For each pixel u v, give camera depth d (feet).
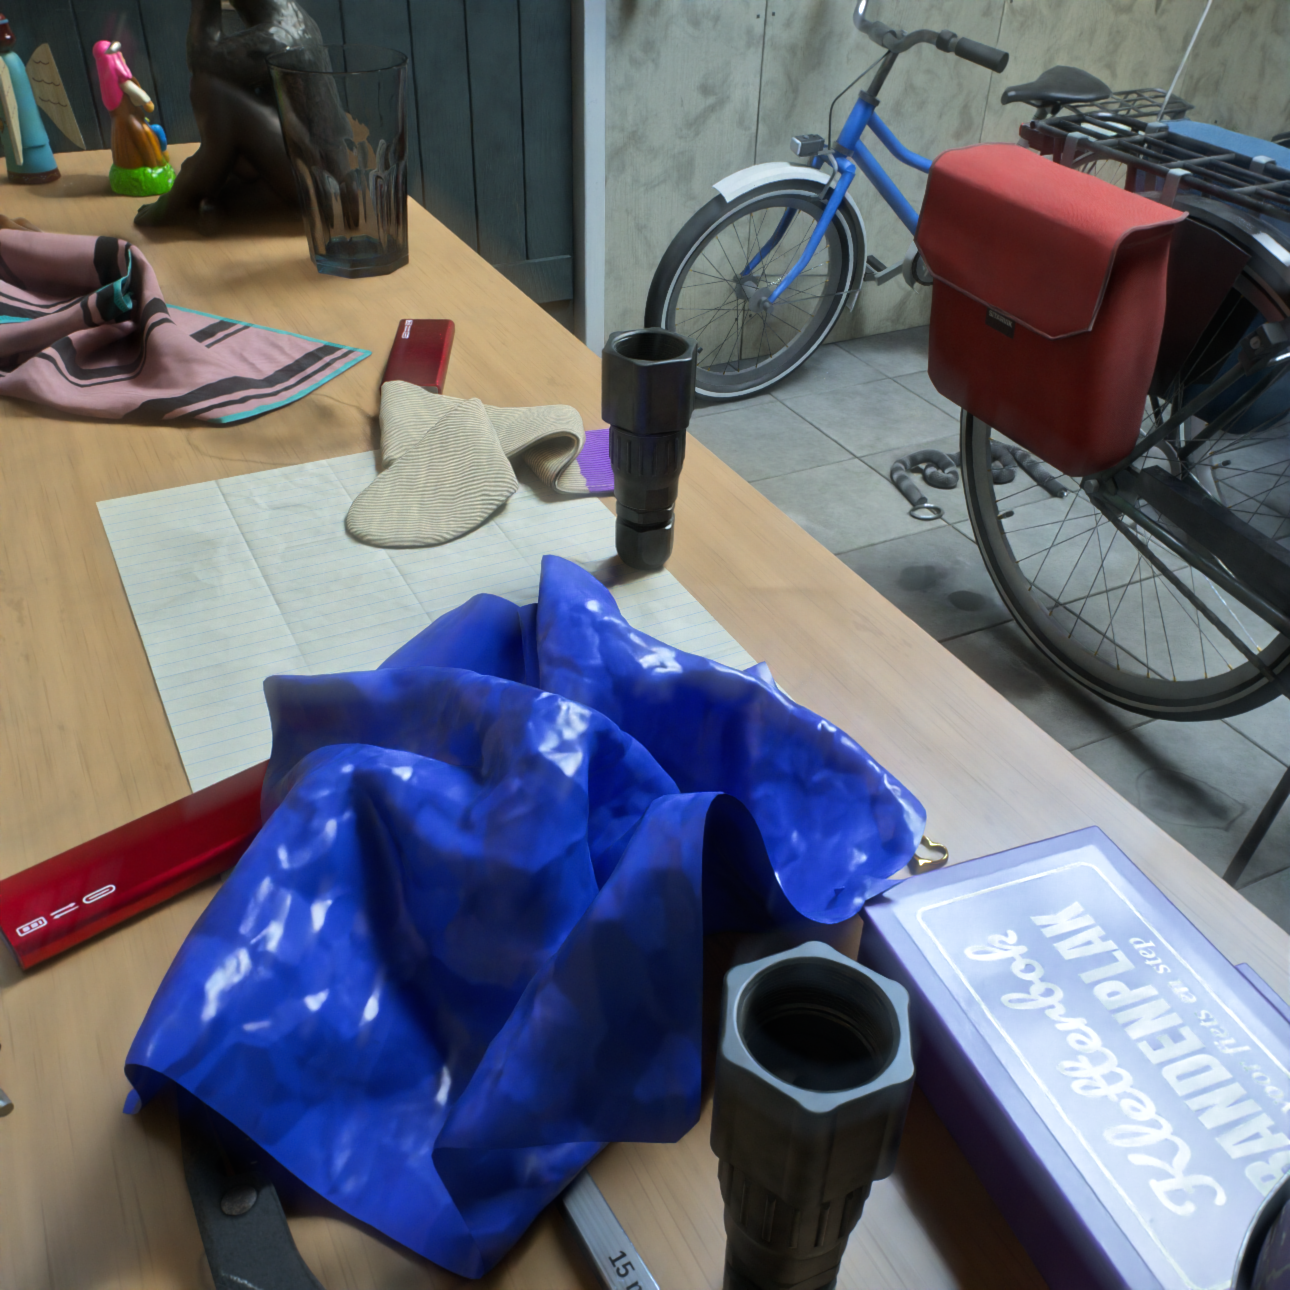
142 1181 1.026
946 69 9.218
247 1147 1.028
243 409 2.146
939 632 6.806
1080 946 1.102
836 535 7.618
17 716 1.496
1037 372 5.143
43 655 1.595
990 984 1.065
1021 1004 1.049
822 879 1.235
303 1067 1.010
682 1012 0.953
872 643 1.666
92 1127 1.064
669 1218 1.010
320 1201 1.015
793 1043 0.840
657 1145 1.061
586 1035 0.947
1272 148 5.334
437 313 2.578
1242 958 1.247
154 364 2.219
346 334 2.473
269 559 1.789
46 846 1.325
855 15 7.827
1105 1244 0.886
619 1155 1.053
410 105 7.770
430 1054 1.076
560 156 8.378
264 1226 0.964
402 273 2.762
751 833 1.020
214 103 2.746
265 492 1.946
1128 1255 0.880
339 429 2.136
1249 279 4.903
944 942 1.101
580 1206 0.995
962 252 5.253
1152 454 5.652
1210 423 5.506
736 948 1.236
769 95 8.669
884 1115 0.753
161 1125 1.066
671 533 1.775
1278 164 5.207
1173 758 6.001
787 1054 0.841
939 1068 1.060
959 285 5.295
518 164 8.275
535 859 1.063
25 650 1.602
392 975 1.090
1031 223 4.885
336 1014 1.032
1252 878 5.375
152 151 3.111
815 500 7.968
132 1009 1.161
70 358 2.219
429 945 1.098
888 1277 0.977
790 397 9.230
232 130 2.787
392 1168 1.024
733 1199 0.840
